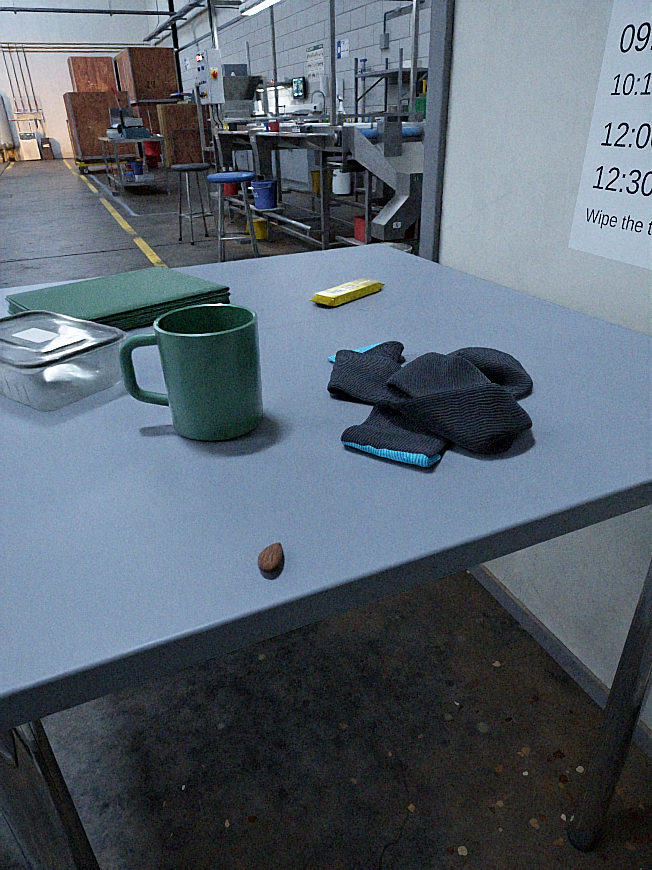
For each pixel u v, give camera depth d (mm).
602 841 865
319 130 3689
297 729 1038
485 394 437
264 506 394
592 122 757
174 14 13697
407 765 974
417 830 886
